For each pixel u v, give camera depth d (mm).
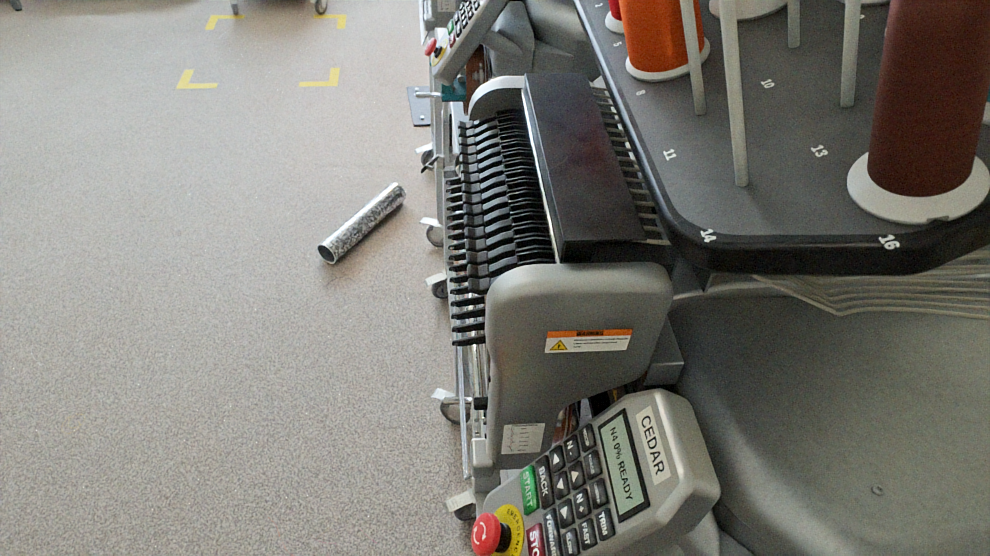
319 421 1913
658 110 484
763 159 412
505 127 583
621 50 558
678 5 467
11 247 2382
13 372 1990
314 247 2451
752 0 517
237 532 1668
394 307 2250
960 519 428
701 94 451
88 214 2532
